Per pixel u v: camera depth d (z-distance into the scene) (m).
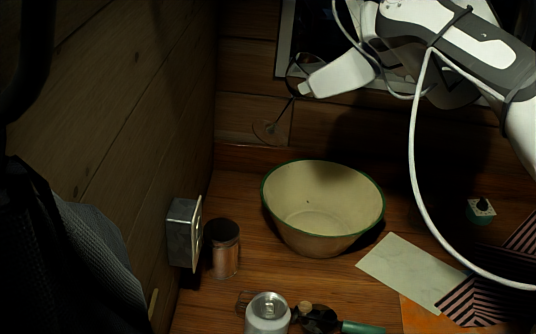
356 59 0.681
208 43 0.960
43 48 0.117
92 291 0.213
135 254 0.593
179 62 0.721
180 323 0.861
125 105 0.491
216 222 0.937
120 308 0.240
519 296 0.950
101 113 0.423
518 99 0.396
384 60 0.682
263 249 1.037
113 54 0.431
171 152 0.747
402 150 1.202
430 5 0.500
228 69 1.116
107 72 0.423
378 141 1.193
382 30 0.546
